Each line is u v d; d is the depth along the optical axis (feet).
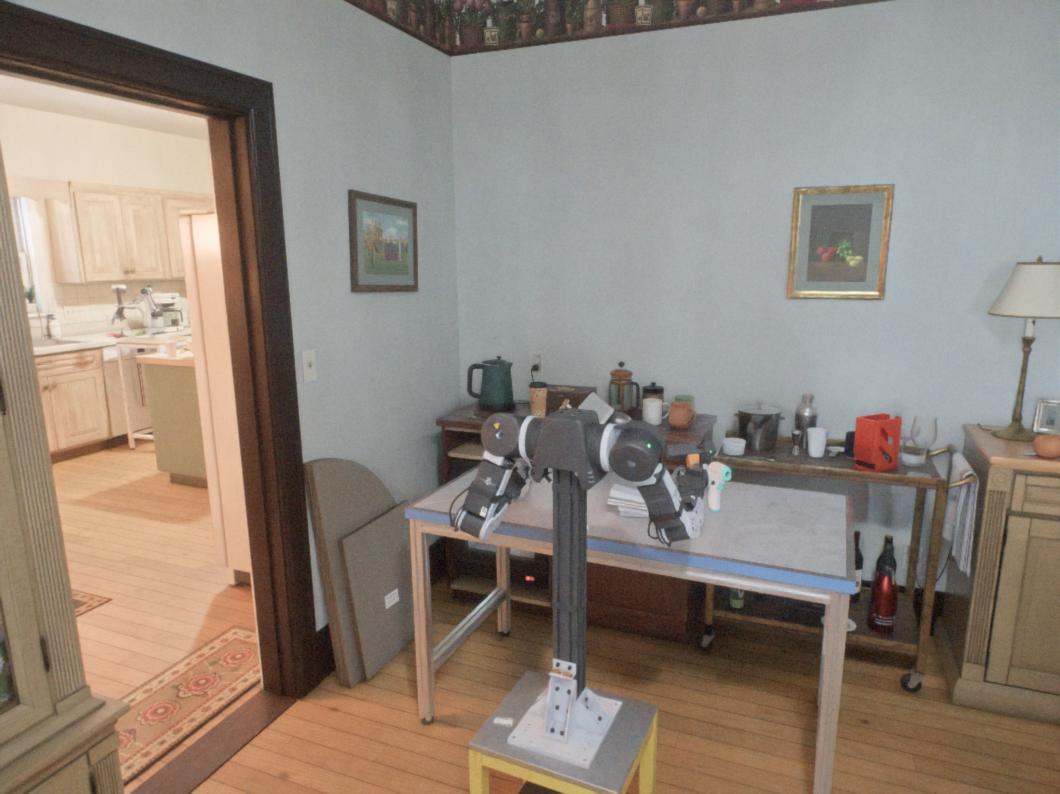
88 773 4.317
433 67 10.123
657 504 4.895
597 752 5.162
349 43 8.331
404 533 9.492
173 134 22.286
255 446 7.668
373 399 9.313
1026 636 7.675
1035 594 7.561
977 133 8.270
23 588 3.995
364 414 9.147
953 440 9.003
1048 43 7.860
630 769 5.025
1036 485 7.362
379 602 8.893
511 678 8.648
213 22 6.489
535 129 10.275
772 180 9.207
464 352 11.454
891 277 8.906
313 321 8.084
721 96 9.240
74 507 14.672
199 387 10.470
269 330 7.365
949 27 8.172
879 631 8.559
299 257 7.789
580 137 10.049
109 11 5.554
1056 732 7.603
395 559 9.266
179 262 21.553
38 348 17.022
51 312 19.056
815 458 8.768
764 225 9.352
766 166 9.201
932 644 9.317
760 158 9.210
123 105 17.942
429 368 10.627
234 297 7.411
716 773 7.046
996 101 8.142
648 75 9.534
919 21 8.269
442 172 10.574
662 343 10.186
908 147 8.560
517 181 10.536
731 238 9.542
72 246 18.659
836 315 9.235
